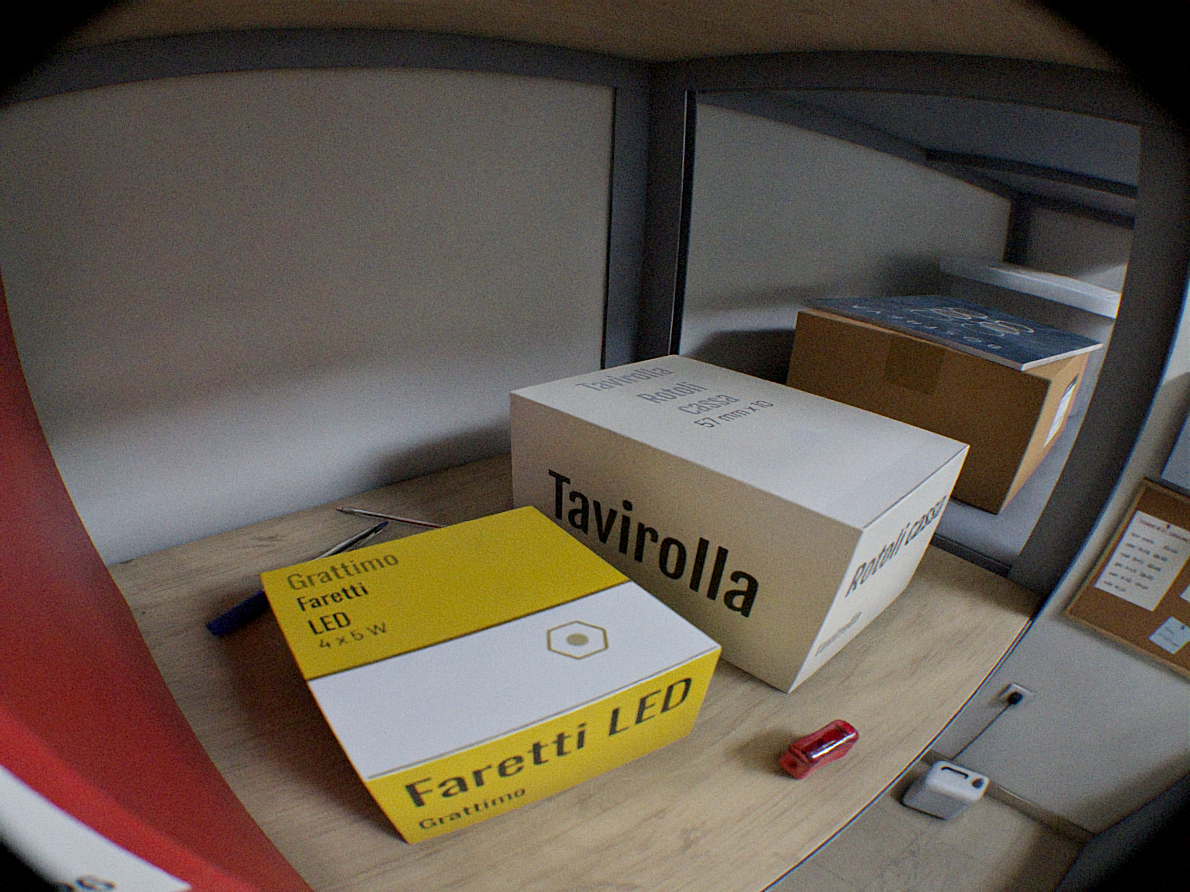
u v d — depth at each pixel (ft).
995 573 1.241
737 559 0.882
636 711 0.692
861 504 0.767
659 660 0.691
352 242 1.189
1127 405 0.863
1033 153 1.670
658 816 0.690
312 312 1.217
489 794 0.637
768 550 0.833
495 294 1.470
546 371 1.686
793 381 1.764
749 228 1.888
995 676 4.894
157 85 0.747
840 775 0.737
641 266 1.682
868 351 1.546
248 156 0.951
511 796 0.668
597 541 1.110
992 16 0.527
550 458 1.115
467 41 1.031
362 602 0.771
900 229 2.501
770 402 1.107
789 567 0.816
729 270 1.927
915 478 0.838
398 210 1.210
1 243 0.726
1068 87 0.658
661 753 0.799
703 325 1.979
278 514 1.392
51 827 0.182
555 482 1.132
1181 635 3.269
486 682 0.651
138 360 1.026
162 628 0.974
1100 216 2.948
